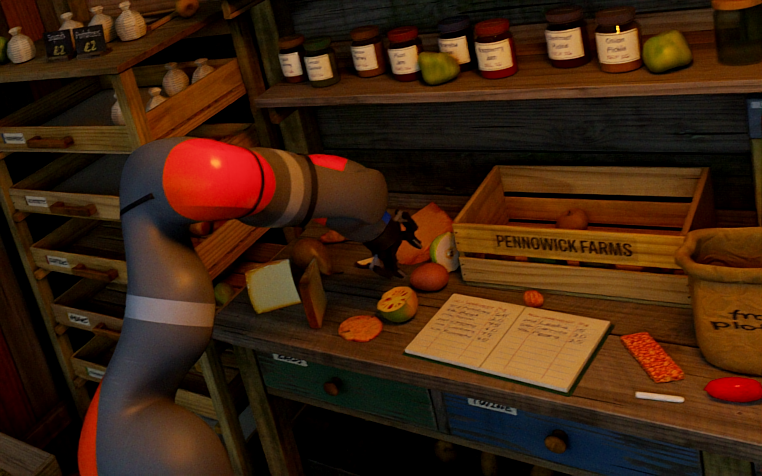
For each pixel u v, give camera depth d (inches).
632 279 58.55
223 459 45.62
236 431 82.17
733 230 50.90
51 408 103.08
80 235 98.93
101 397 48.10
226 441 82.59
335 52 82.81
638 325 57.15
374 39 74.16
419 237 74.86
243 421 93.44
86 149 79.62
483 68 64.22
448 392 58.38
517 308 62.08
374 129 83.41
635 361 54.03
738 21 59.41
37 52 89.18
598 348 56.01
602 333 56.82
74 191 92.55
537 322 59.89
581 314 60.02
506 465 80.85
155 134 76.71
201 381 90.29
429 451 85.15
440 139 78.96
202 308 47.24
